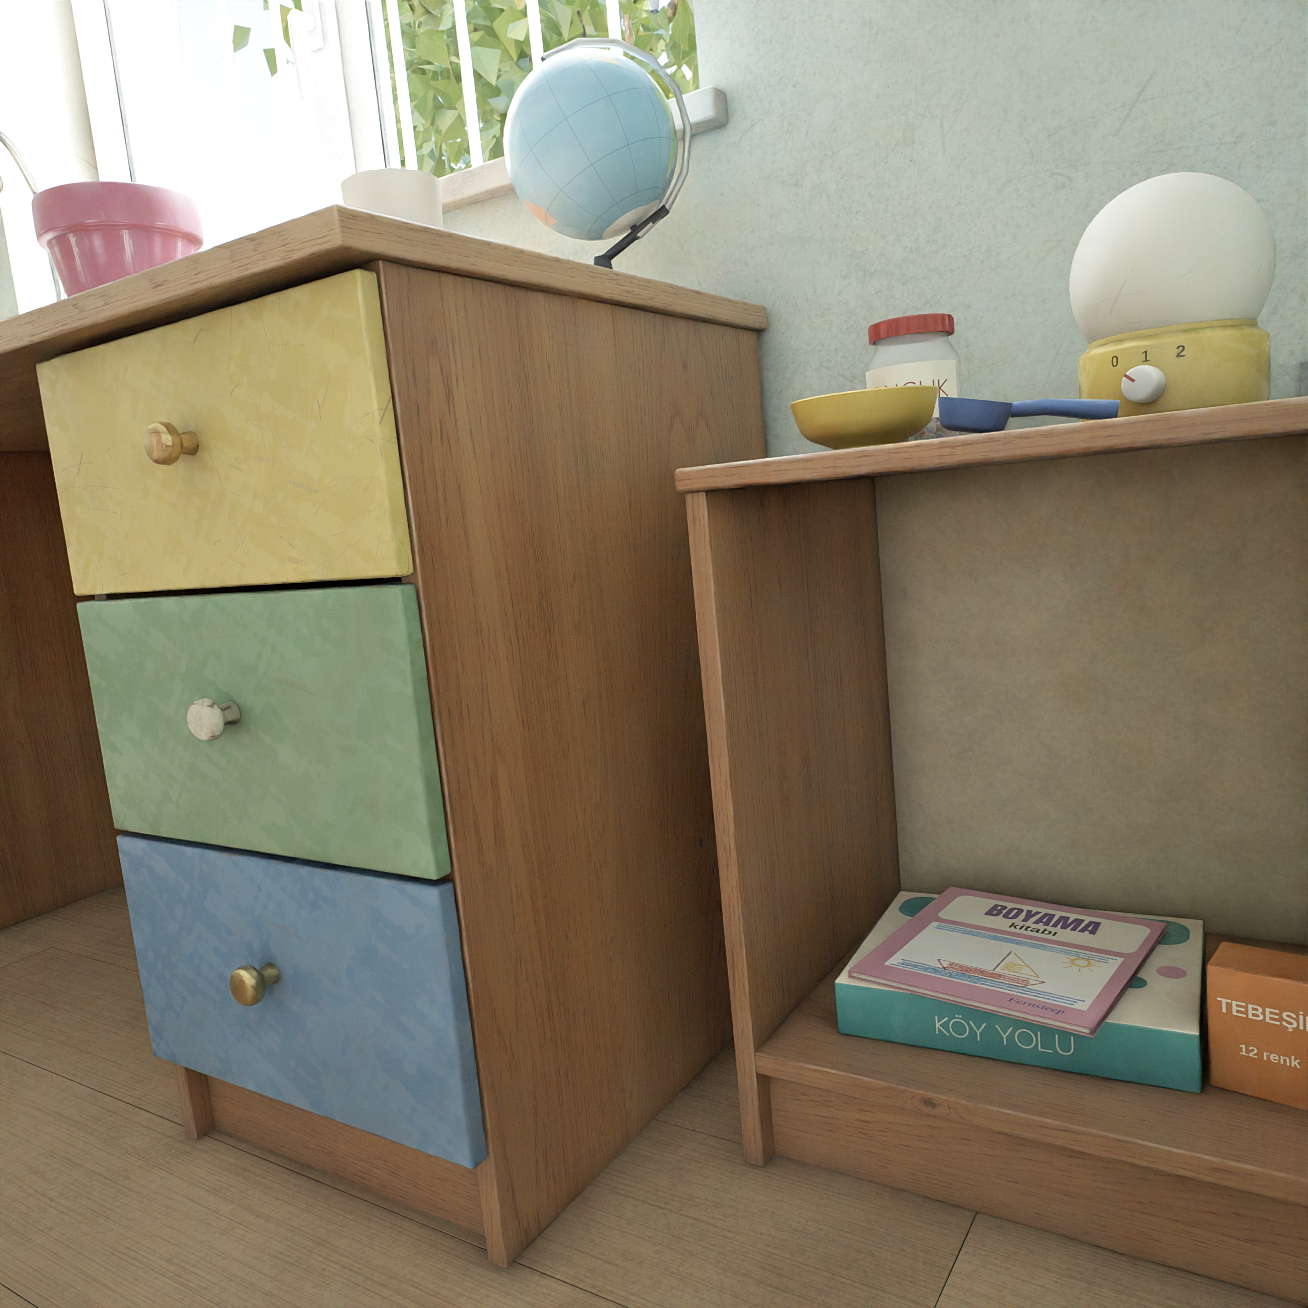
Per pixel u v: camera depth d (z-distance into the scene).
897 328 0.872
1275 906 0.922
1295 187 0.840
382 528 0.670
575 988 0.823
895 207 1.011
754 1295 0.706
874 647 1.051
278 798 0.775
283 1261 0.784
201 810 0.831
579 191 0.965
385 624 0.683
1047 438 0.627
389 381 0.666
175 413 0.764
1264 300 0.689
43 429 1.347
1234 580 0.897
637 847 0.899
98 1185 0.901
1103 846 0.992
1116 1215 0.709
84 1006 1.262
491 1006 0.740
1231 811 0.928
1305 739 0.888
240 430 0.729
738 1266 0.734
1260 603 0.889
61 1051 1.152
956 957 0.841
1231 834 0.931
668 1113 0.926
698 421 0.992
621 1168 0.855
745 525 0.818
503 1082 0.751
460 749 0.715
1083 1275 0.696
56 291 1.530
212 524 0.763
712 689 0.789
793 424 1.105
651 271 1.165
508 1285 0.737
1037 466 0.967
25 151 1.866
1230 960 0.712
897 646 1.069
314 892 0.770
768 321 1.101
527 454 0.778
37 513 1.602
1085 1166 0.715
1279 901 0.919
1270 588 0.884
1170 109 0.877
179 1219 0.845
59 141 1.916
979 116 0.957
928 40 0.970
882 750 1.069
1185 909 0.962
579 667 0.830
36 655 1.599
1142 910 0.983
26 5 1.869
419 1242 0.790
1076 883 1.012
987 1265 0.713
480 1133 0.733
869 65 1.002
